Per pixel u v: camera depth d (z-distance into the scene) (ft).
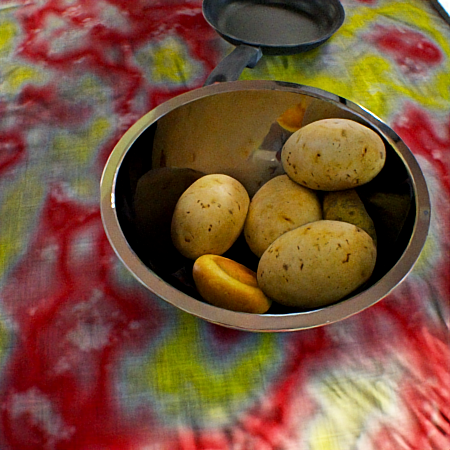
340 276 1.499
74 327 1.748
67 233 1.977
